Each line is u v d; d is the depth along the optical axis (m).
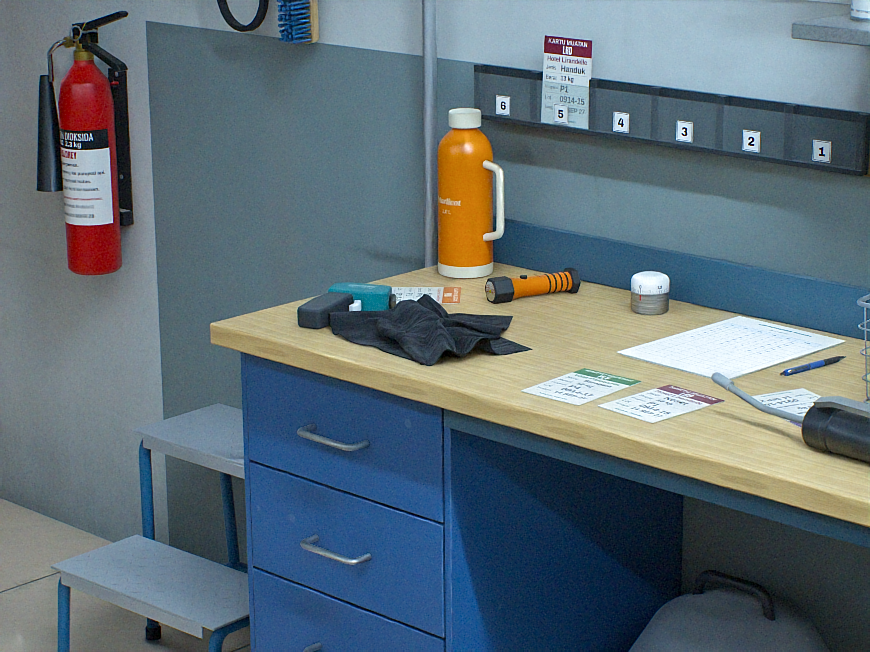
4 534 4.867
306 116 4.077
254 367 3.419
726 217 3.426
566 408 2.945
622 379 3.070
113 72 4.463
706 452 2.757
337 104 4.010
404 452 3.210
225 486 4.365
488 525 3.238
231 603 3.888
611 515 3.463
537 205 3.707
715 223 3.444
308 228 4.137
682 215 3.488
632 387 3.038
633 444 2.822
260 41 4.126
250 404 3.445
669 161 3.484
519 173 3.721
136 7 4.372
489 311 3.453
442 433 3.147
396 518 3.252
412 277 3.678
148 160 4.446
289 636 3.494
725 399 2.979
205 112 4.285
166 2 4.302
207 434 4.143
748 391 3.015
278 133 4.143
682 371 3.113
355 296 3.422
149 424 4.207
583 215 3.637
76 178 4.399
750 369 3.111
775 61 3.300
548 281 3.530
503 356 3.198
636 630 3.573
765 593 3.225
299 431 3.312
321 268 4.134
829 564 3.421
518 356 3.198
